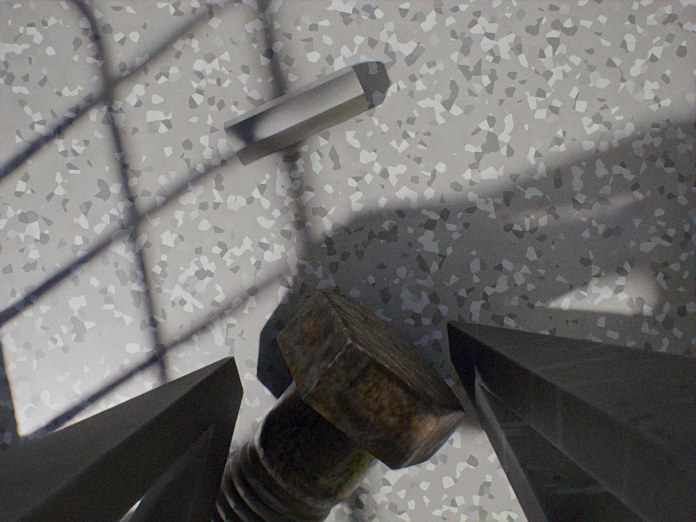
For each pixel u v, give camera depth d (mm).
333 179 127
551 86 125
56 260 129
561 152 125
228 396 114
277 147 121
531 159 125
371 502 129
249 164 127
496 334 98
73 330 129
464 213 126
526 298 127
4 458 71
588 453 62
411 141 126
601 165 125
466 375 111
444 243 127
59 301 129
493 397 100
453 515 129
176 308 129
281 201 127
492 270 127
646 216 125
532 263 126
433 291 127
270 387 129
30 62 127
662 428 50
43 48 127
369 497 129
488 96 125
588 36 124
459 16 125
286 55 126
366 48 125
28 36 127
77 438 76
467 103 125
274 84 126
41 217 129
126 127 127
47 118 128
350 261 127
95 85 127
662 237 125
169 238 128
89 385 130
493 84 125
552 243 126
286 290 128
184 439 91
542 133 125
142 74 127
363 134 126
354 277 127
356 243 127
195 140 127
